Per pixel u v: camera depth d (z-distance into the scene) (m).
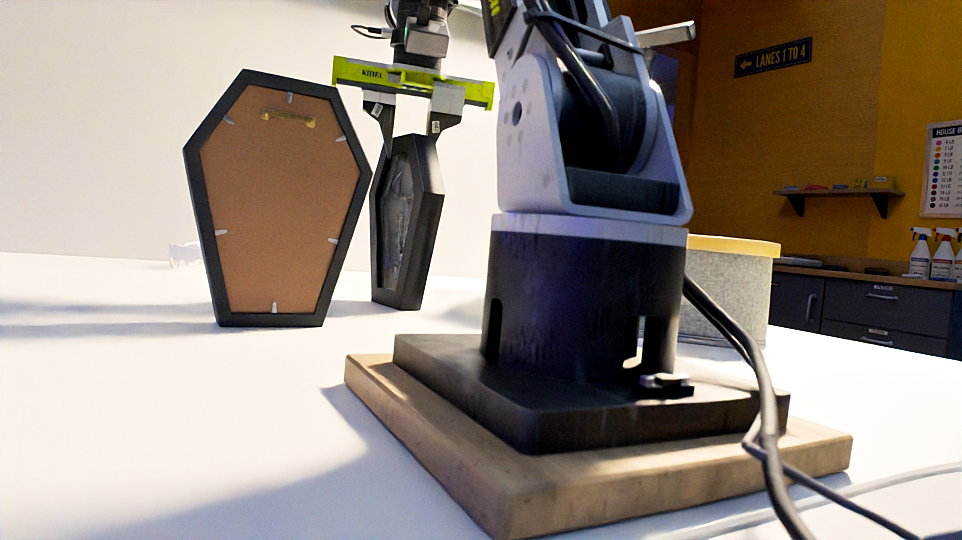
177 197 1.053
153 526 0.155
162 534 0.152
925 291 2.401
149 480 0.183
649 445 0.214
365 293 0.801
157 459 0.200
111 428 0.222
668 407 0.218
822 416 0.344
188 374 0.314
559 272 0.239
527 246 0.247
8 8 0.911
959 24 2.762
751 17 3.869
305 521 0.169
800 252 3.485
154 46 1.011
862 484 0.234
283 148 0.473
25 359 0.304
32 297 0.507
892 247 2.982
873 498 0.226
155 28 1.009
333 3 1.152
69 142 0.962
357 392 0.297
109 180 0.998
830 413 0.353
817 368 0.517
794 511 0.157
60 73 0.946
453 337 0.318
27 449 0.193
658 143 0.282
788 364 0.527
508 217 0.257
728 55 4.042
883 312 2.564
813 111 3.439
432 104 0.657
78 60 0.957
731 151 3.986
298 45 1.129
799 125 3.525
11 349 0.322
